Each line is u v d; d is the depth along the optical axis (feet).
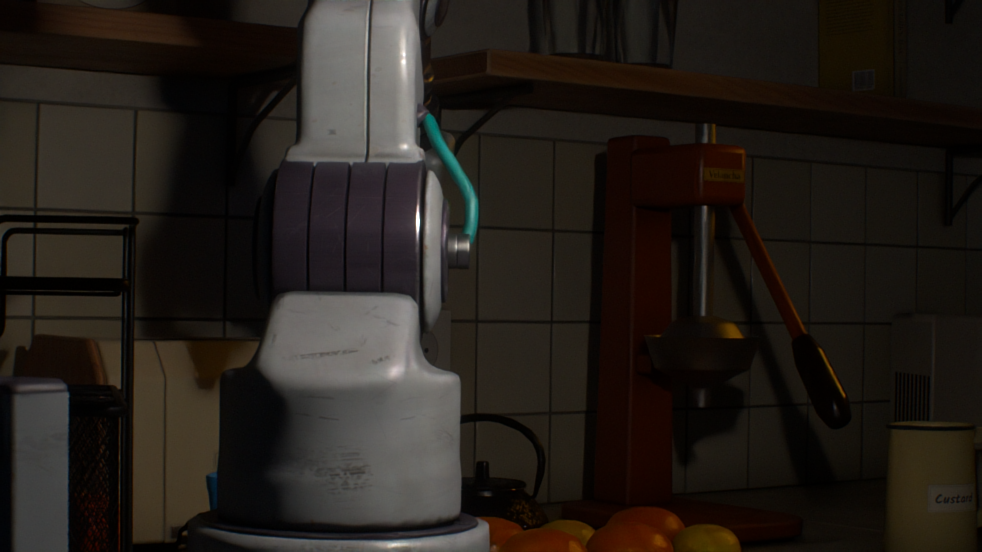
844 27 7.054
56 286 3.651
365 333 2.360
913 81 7.824
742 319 7.119
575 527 4.827
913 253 7.705
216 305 5.797
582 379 6.655
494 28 6.526
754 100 6.264
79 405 3.661
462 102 6.130
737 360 5.596
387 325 2.383
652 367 5.845
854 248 7.488
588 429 6.671
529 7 6.617
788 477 7.265
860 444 7.514
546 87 5.921
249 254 5.869
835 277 7.422
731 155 5.665
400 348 2.327
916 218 7.717
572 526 4.830
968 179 7.917
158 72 5.630
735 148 5.681
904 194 7.671
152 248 5.667
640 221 5.939
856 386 7.497
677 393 6.923
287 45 5.203
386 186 2.505
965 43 8.033
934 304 7.782
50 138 5.469
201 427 5.008
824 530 5.871
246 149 5.736
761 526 5.476
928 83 7.882
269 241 2.497
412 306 2.459
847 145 7.578
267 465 2.296
